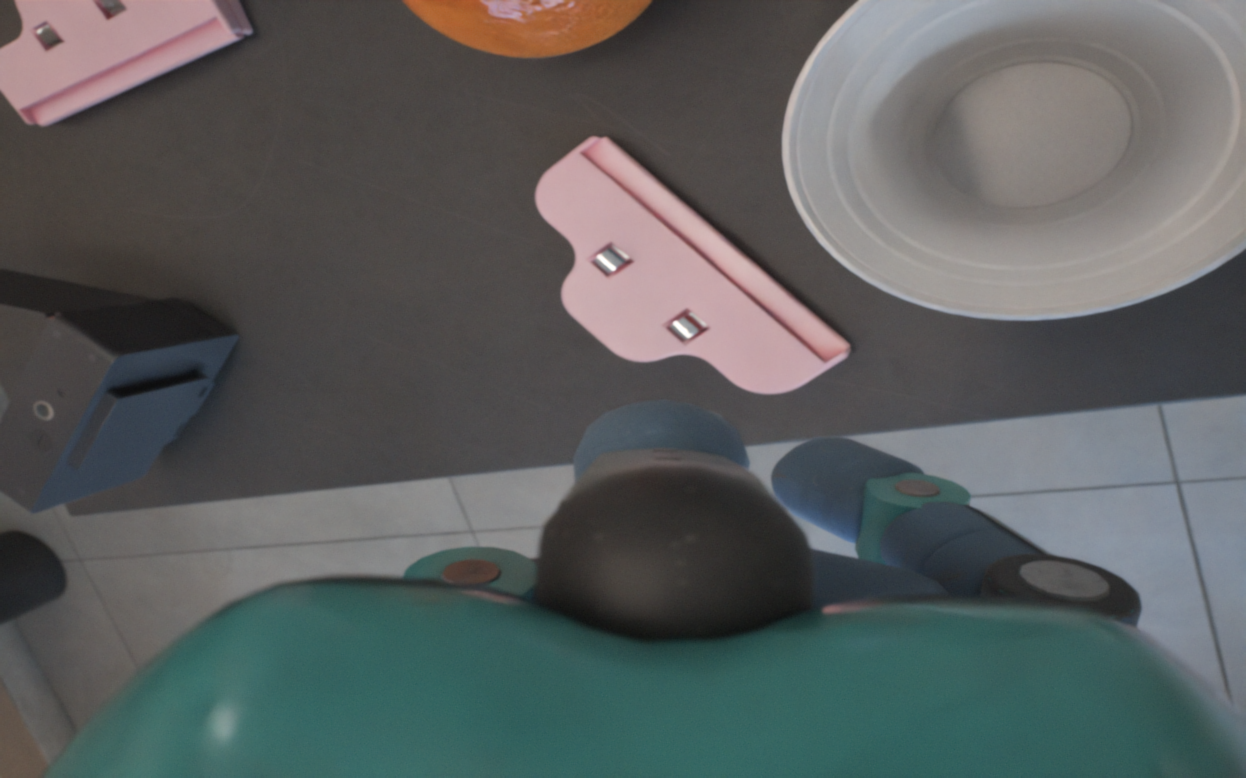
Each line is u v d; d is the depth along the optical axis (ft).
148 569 5.723
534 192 1.013
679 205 0.930
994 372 0.897
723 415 1.022
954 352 0.904
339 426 1.240
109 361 1.068
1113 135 0.788
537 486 4.381
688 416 0.301
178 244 1.235
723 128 0.913
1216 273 0.798
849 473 0.437
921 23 0.568
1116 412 3.302
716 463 0.232
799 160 0.561
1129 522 3.418
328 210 1.125
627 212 0.931
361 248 1.126
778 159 0.903
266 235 1.174
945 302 0.555
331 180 1.108
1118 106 0.779
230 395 1.297
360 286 1.146
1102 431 3.343
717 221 0.948
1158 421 3.261
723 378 1.006
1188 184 0.584
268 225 1.167
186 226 1.219
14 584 5.750
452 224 1.066
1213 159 0.560
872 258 0.578
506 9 0.727
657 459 0.227
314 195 1.125
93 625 6.155
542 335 1.073
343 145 1.084
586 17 0.748
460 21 0.753
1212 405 3.178
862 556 0.427
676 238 0.924
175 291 1.267
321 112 1.080
